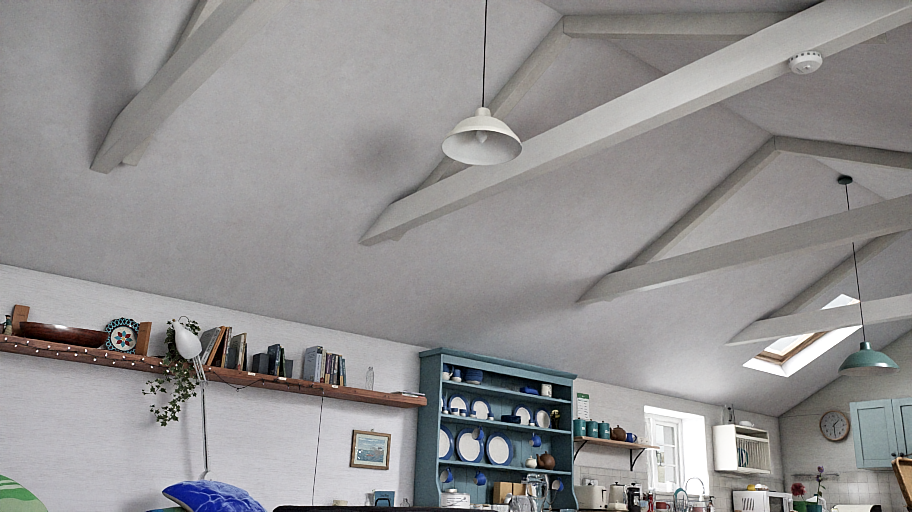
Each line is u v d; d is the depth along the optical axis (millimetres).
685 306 6479
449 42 3962
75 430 4360
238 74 3799
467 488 5891
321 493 5186
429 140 4421
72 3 3340
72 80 3606
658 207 5398
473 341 6081
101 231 4323
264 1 2636
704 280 6251
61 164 3932
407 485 5608
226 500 3954
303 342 5345
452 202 4229
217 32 2869
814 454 8382
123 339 4605
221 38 2850
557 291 5855
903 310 6031
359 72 3963
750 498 7749
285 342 5262
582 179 4988
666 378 7379
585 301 5968
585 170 4931
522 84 4165
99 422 4444
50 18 3365
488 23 3935
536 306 5935
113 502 4399
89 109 3740
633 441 7037
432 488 5461
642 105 3326
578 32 3890
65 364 4401
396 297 5424
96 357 4292
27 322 4150
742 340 7020
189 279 4780
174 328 4354
